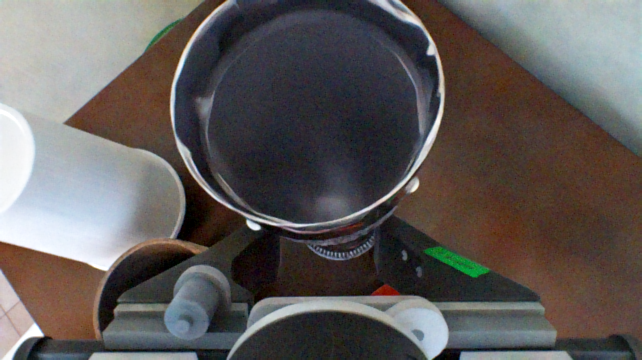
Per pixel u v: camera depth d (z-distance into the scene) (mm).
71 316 315
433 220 304
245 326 116
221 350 112
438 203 307
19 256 331
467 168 311
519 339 110
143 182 261
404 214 308
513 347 111
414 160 115
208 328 113
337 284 301
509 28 352
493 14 355
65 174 199
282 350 79
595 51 303
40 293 322
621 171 299
